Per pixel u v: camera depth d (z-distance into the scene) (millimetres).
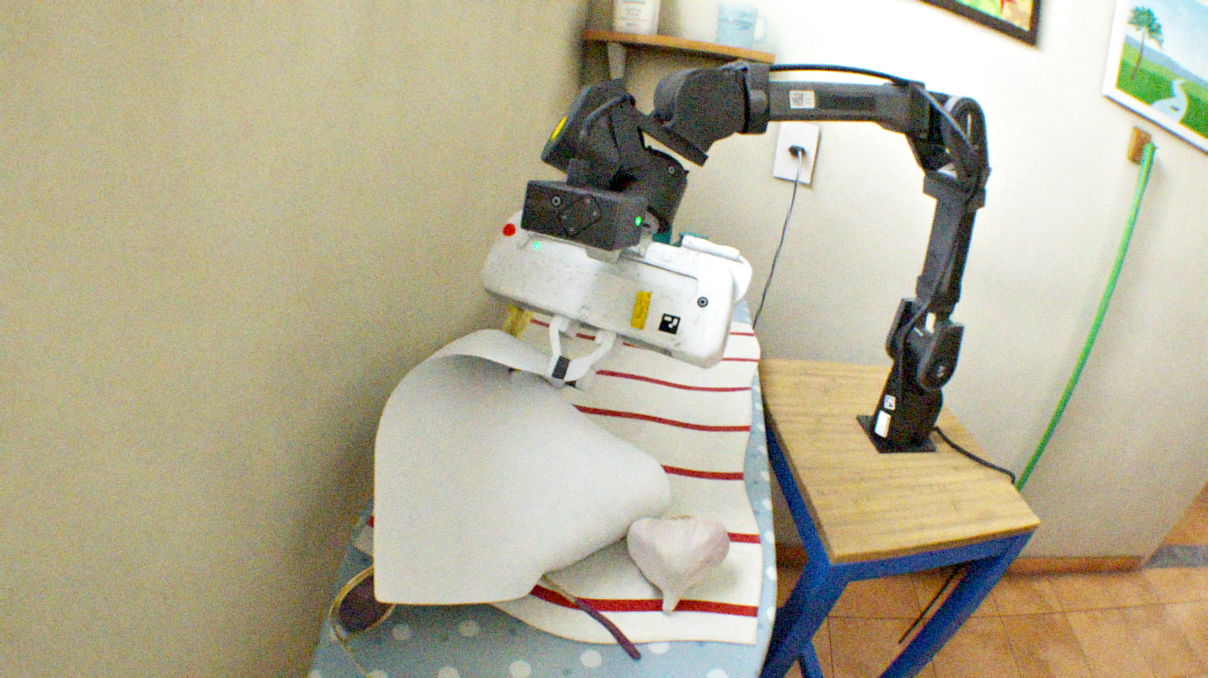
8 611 101
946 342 525
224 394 249
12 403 110
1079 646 1036
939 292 513
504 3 513
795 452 593
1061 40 689
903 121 408
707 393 579
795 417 659
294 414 324
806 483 544
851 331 1089
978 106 393
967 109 391
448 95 458
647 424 518
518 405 353
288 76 243
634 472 363
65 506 134
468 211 578
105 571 154
